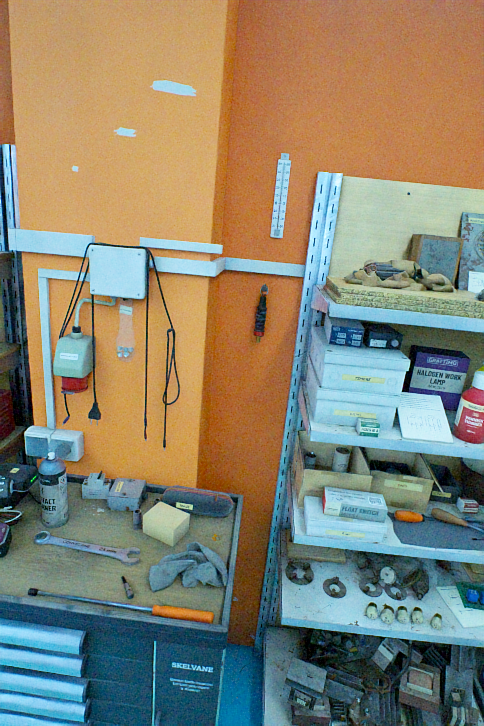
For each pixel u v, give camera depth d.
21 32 0.973
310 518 1.100
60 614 0.851
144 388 1.233
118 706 0.936
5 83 1.206
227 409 1.476
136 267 1.054
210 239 1.092
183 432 1.268
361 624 1.194
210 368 1.371
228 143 1.217
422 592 1.281
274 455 1.519
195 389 1.223
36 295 1.169
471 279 1.180
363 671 1.558
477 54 1.105
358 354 1.008
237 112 1.190
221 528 1.154
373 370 1.017
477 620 1.231
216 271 1.117
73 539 1.062
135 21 0.952
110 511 1.178
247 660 1.752
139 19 0.950
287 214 1.265
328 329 1.119
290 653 1.604
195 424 1.257
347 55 1.128
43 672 0.918
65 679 0.909
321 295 1.064
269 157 1.221
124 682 0.910
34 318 1.190
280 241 1.291
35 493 1.221
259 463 1.533
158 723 0.904
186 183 1.053
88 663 0.896
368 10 1.093
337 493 1.144
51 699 0.928
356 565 1.413
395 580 1.344
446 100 1.144
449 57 1.112
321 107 1.172
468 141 1.171
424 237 1.142
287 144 1.207
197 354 1.189
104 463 1.322
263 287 1.334
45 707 0.920
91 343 1.163
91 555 1.017
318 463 1.454
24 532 1.068
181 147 1.028
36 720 0.949
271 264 1.296
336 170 1.219
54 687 0.898
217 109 0.997
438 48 1.108
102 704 0.938
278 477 1.494
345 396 1.036
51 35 0.971
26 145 1.050
